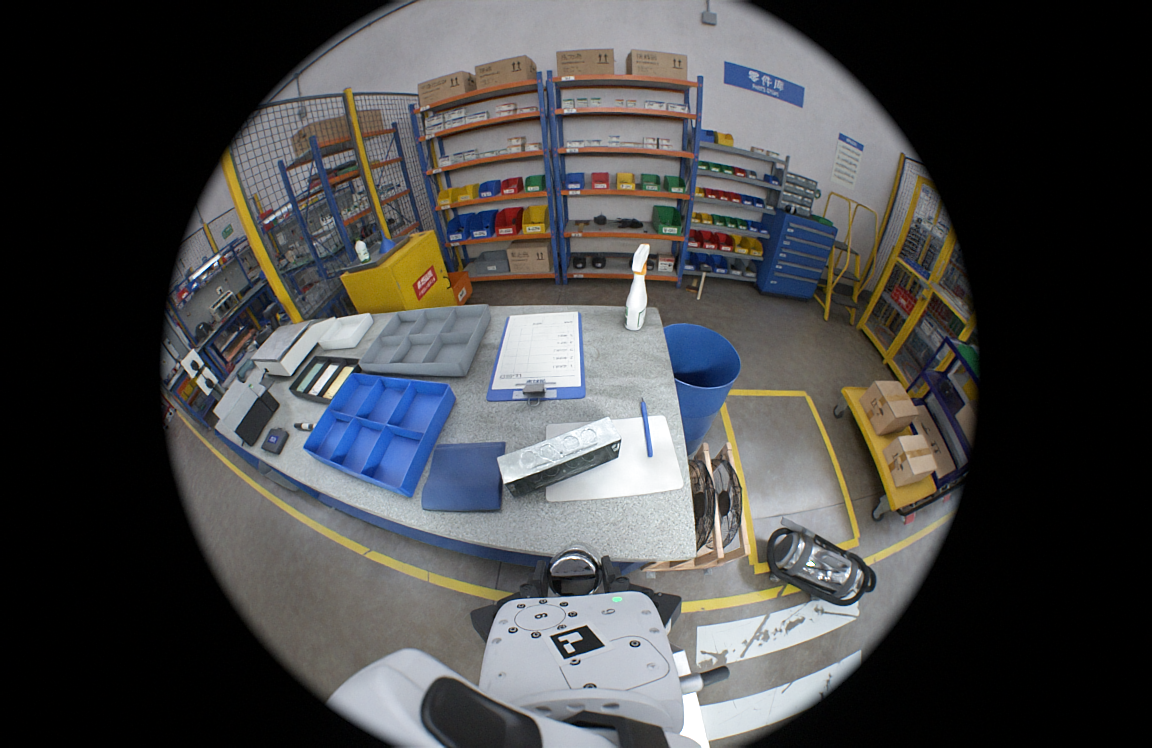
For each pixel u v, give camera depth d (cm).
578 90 172.9
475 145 215.3
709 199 211.3
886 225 174.8
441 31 118.7
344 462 50.9
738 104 155.3
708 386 141.2
